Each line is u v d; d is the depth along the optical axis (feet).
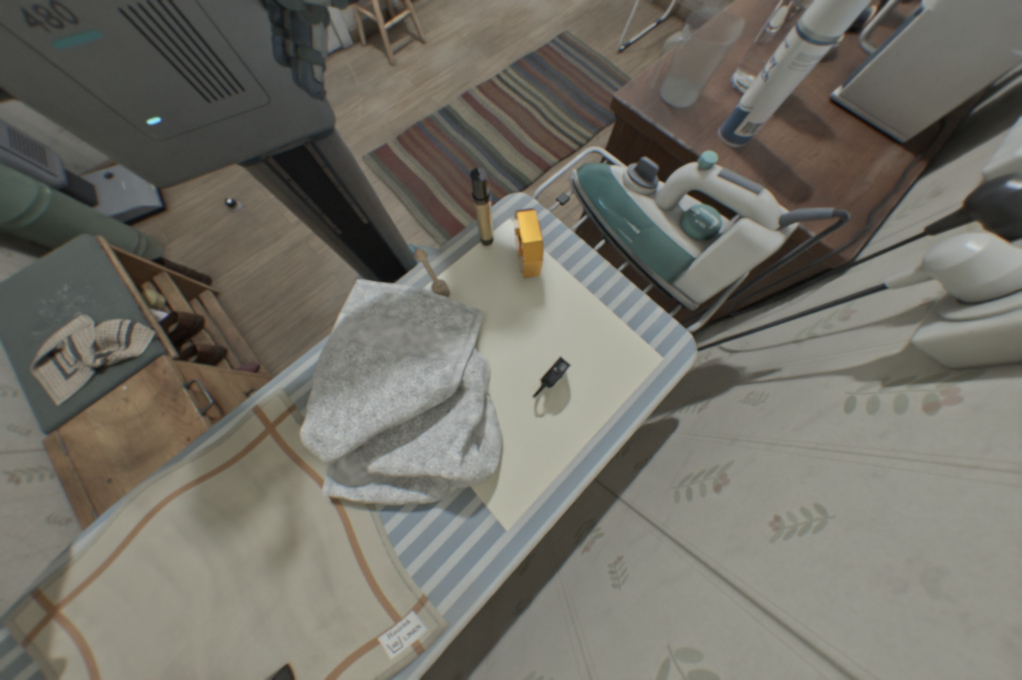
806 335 1.295
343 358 1.094
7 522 2.016
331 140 2.075
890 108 1.536
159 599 1.006
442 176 4.975
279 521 1.074
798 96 1.700
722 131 1.582
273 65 1.145
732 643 0.623
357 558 1.039
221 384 2.999
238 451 1.139
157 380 2.556
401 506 1.091
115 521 1.071
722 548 0.811
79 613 0.994
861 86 1.564
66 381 2.527
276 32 0.715
